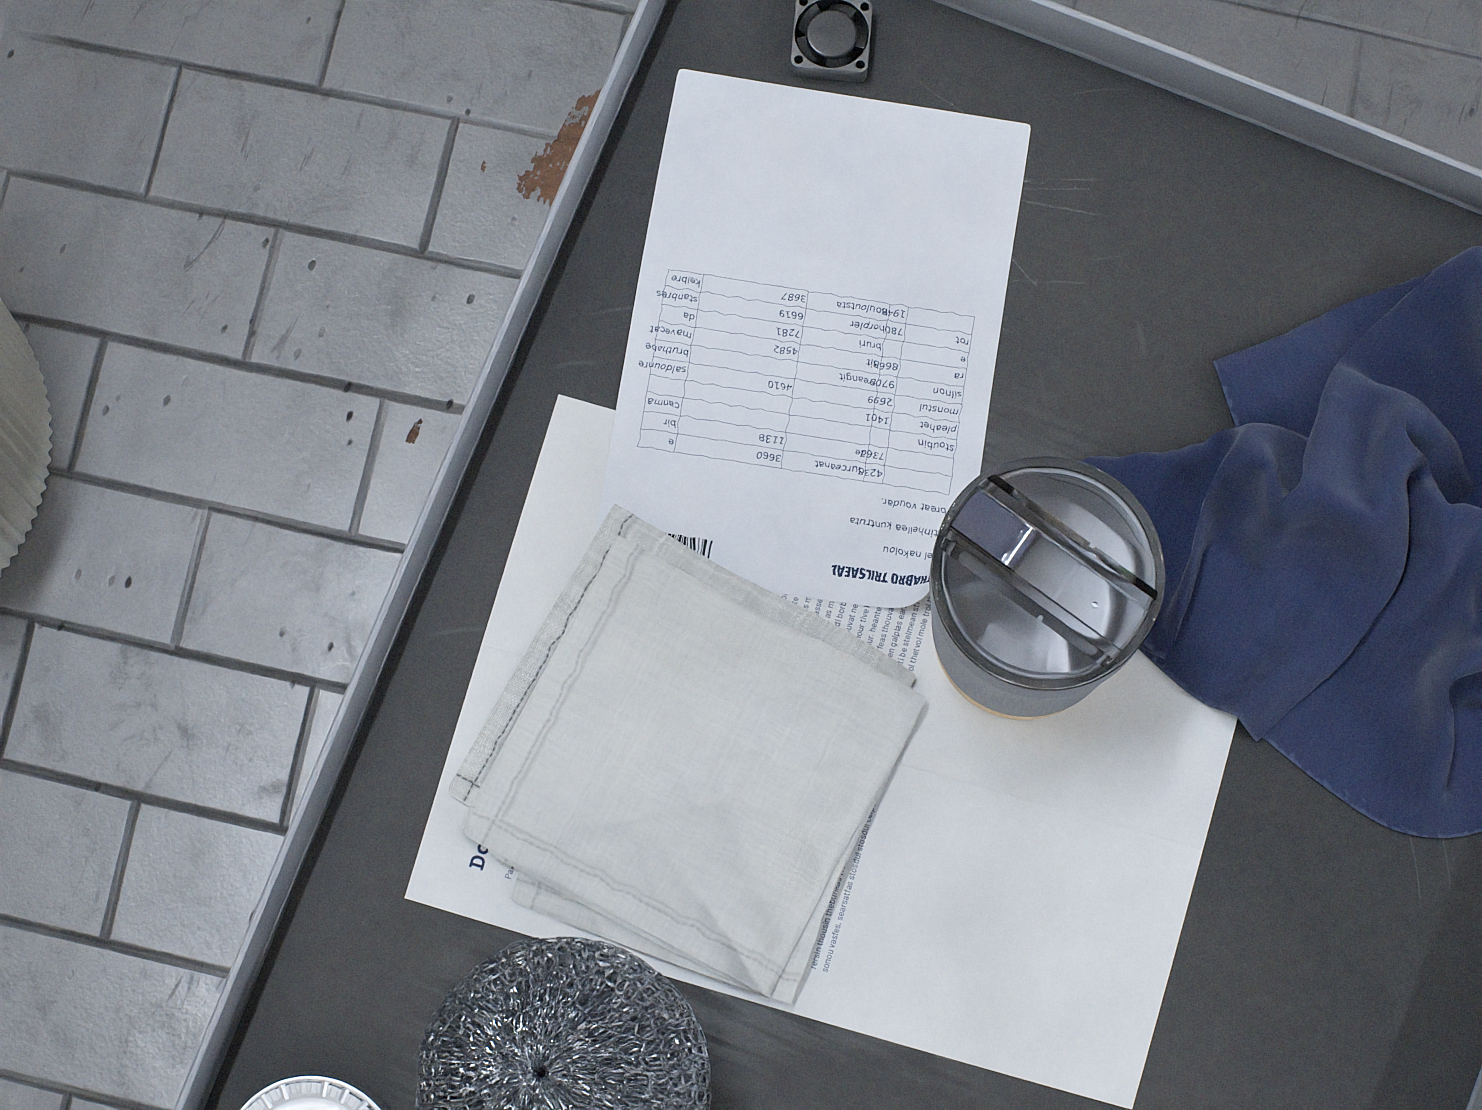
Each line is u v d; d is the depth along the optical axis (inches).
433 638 50.05
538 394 50.82
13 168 85.62
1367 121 85.45
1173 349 50.85
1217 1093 48.47
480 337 84.49
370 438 83.98
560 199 50.05
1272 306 50.98
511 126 85.69
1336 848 49.21
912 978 48.87
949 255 51.17
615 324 51.04
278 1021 48.87
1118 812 49.34
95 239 85.19
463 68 86.03
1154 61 51.01
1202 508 49.49
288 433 84.03
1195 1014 48.72
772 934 48.50
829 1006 48.80
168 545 83.47
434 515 49.64
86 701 82.66
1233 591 49.95
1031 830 49.30
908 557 50.16
